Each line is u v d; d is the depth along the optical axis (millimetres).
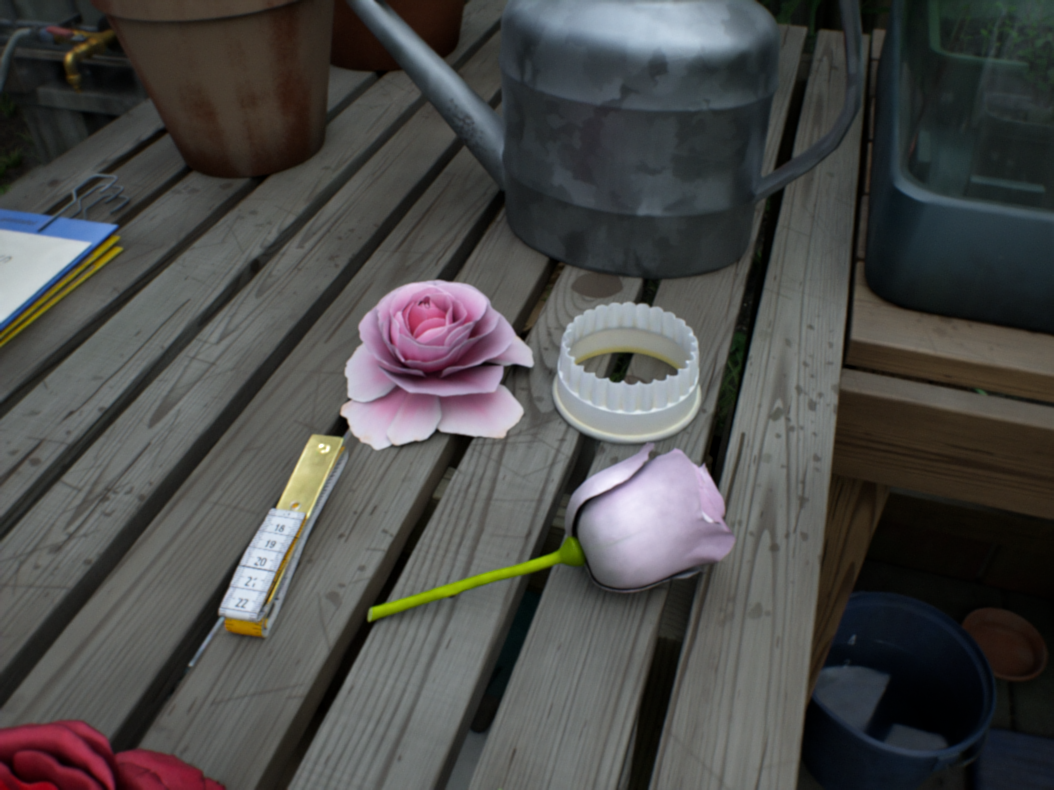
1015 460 499
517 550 395
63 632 365
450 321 457
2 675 352
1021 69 603
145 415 466
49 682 347
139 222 616
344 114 745
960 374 498
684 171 503
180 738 329
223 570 388
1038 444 487
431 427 447
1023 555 1282
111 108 2063
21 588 382
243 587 360
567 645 358
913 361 503
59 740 263
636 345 494
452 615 370
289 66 610
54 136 2196
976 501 527
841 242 584
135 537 419
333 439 430
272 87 613
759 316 524
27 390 494
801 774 1123
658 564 352
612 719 334
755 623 365
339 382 483
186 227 609
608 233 536
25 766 263
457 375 465
